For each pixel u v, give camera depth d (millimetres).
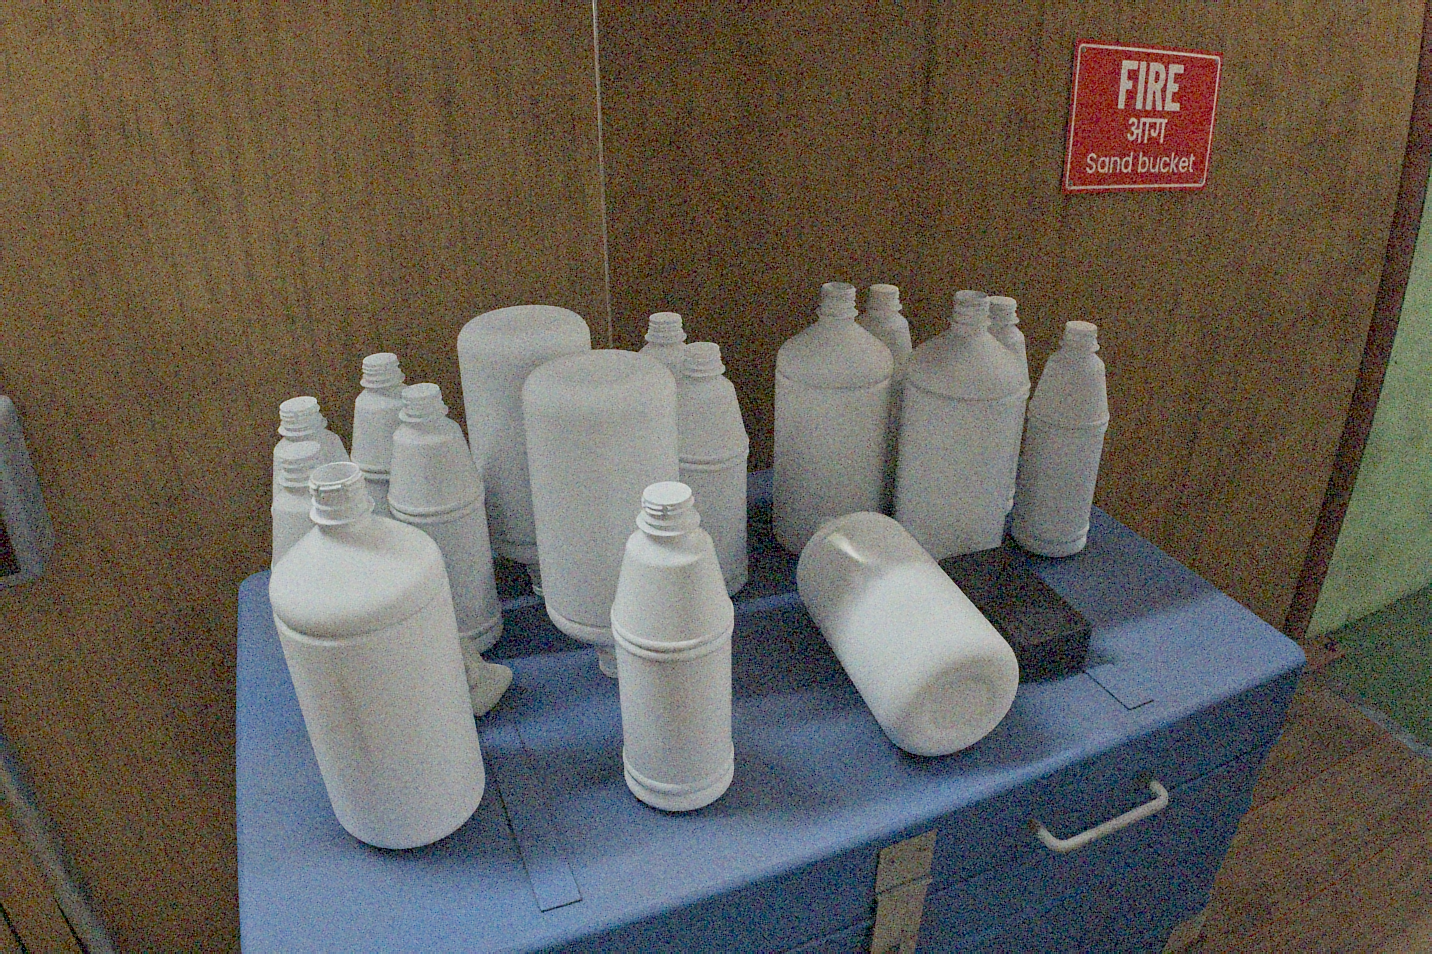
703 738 543
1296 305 1257
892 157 917
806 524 790
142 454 766
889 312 821
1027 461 797
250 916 492
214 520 818
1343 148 1160
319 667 466
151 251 698
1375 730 1479
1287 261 1210
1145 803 665
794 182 891
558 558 603
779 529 817
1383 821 1299
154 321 723
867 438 754
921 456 746
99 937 866
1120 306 1122
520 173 790
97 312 700
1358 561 1659
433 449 623
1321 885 1207
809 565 686
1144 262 1106
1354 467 1484
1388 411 1482
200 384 761
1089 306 1103
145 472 773
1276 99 1074
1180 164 1058
